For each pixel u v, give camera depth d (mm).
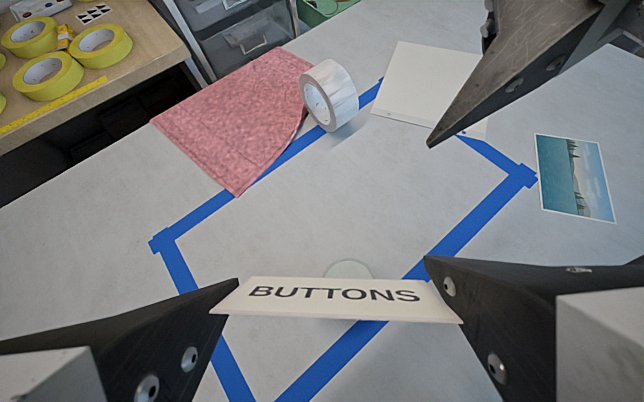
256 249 366
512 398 53
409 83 481
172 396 60
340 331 314
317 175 411
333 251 356
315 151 431
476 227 356
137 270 365
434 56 507
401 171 403
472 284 64
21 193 646
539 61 82
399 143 426
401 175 400
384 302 85
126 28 562
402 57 513
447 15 562
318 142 439
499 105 100
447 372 288
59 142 907
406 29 551
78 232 398
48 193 434
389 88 479
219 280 351
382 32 553
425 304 83
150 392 52
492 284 55
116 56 506
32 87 461
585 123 417
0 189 601
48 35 535
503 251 340
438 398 279
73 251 385
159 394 56
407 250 350
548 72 94
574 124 417
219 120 472
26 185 677
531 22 80
